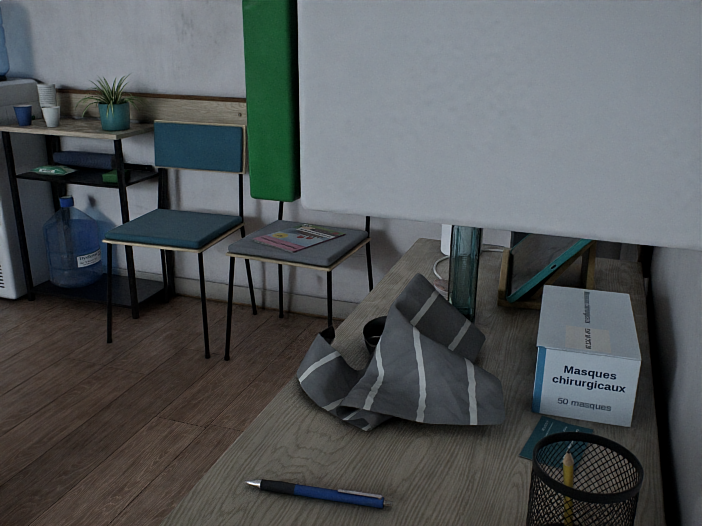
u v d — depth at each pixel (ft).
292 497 2.100
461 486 2.155
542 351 2.474
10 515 6.085
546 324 2.644
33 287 10.589
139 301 10.109
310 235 8.692
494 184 0.615
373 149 0.642
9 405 7.784
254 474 2.203
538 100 0.580
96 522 6.010
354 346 3.058
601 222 0.594
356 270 9.718
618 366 2.412
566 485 1.664
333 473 2.211
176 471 6.688
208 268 10.553
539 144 0.591
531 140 0.592
